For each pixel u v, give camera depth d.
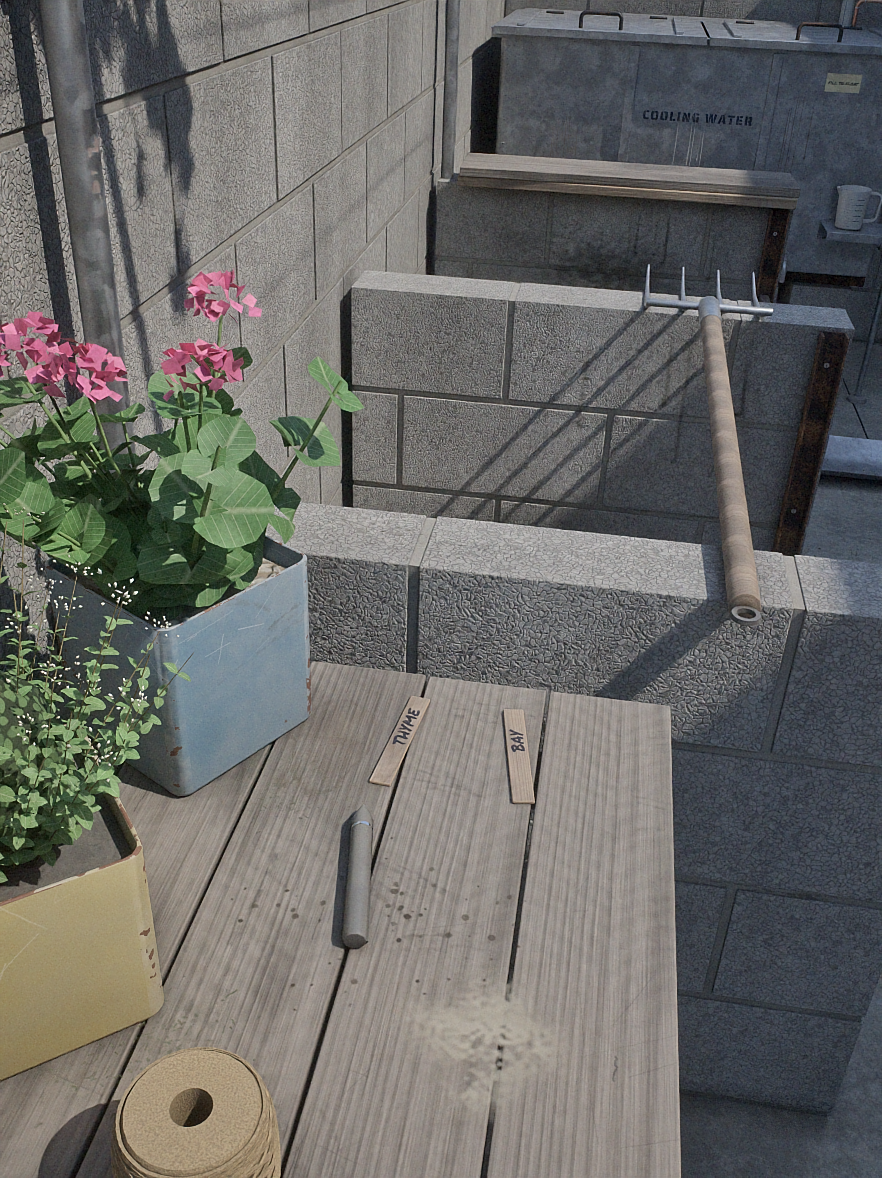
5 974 0.622
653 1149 0.642
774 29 3.582
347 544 1.220
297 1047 0.690
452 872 0.821
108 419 0.812
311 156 1.772
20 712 0.604
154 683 0.823
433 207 2.993
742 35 3.347
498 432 2.149
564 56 3.380
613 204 2.834
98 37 1.028
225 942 0.758
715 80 3.349
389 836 0.850
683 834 1.320
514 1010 0.720
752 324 1.967
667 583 1.173
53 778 0.588
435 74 2.799
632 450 2.124
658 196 2.771
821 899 1.341
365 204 2.187
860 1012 1.426
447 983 0.736
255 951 0.752
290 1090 0.665
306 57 1.684
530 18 3.489
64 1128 0.639
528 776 0.910
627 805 0.890
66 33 0.874
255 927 0.770
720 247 2.847
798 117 3.365
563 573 1.183
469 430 2.156
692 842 1.324
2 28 0.873
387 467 2.224
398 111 2.417
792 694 1.194
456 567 1.186
